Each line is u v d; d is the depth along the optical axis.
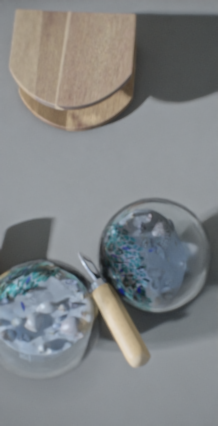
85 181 0.760
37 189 0.760
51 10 0.846
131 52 0.741
